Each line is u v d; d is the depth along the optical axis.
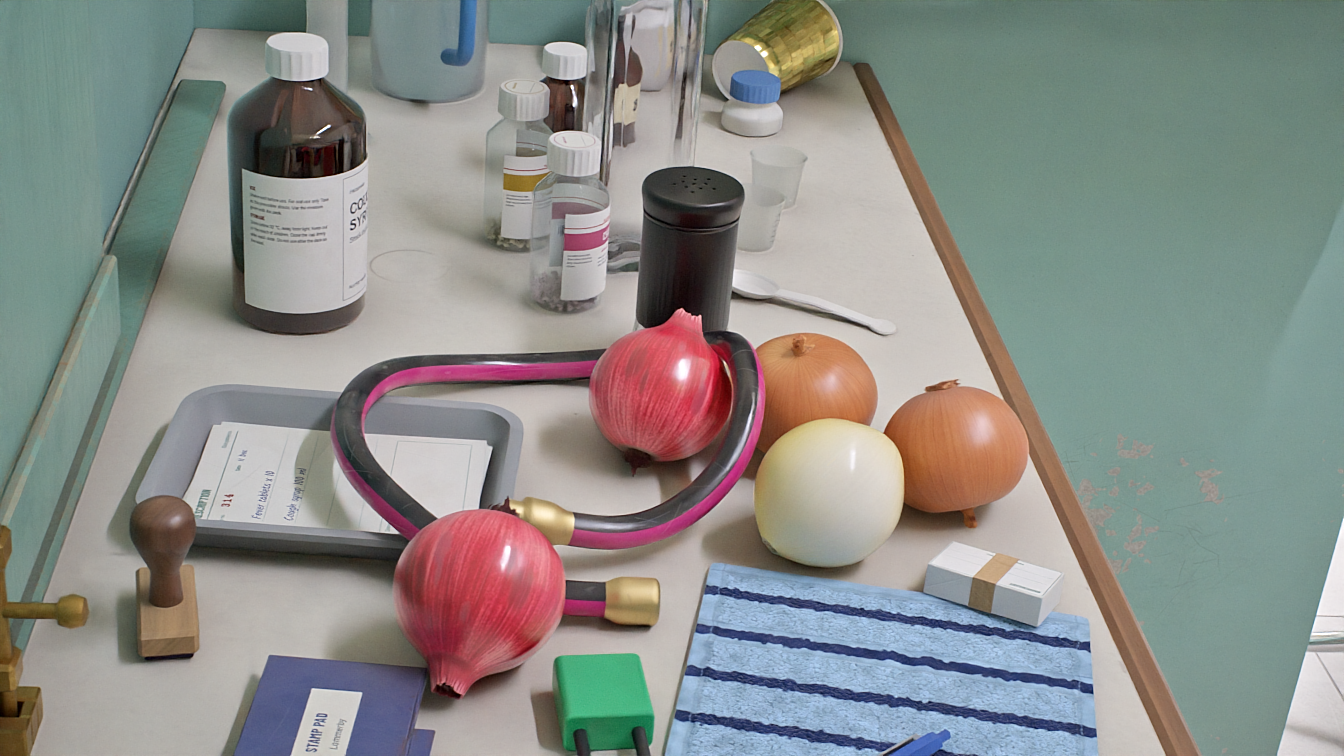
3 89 0.862
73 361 0.997
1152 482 1.965
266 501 1.016
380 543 0.969
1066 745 0.896
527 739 0.877
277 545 0.980
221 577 0.968
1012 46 1.738
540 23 1.698
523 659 0.895
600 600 0.946
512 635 0.876
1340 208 1.836
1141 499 1.973
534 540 0.889
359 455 0.993
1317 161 1.812
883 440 1.001
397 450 1.071
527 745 0.873
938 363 1.232
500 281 1.286
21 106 0.897
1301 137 1.799
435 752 0.864
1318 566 2.028
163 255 1.263
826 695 0.914
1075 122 1.776
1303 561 2.023
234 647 0.919
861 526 0.981
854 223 1.416
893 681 0.928
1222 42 1.750
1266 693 2.101
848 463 0.979
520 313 1.247
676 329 1.083
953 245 1.394
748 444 1.019
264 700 0.864
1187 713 2.106
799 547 0.989
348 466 0.991
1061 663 0.952
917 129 1.769
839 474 0.976
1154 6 1.730
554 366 1.159
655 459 1.080
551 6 1.692
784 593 0.986
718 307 1.155
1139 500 1.974
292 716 0.856
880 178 1.495
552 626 0.894
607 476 1.081
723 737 0.881
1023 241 1.829
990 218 1.815
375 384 1.071
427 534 0.889
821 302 1.277
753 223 1.401
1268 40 1.753
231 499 1.015
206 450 1.055
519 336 1.219
